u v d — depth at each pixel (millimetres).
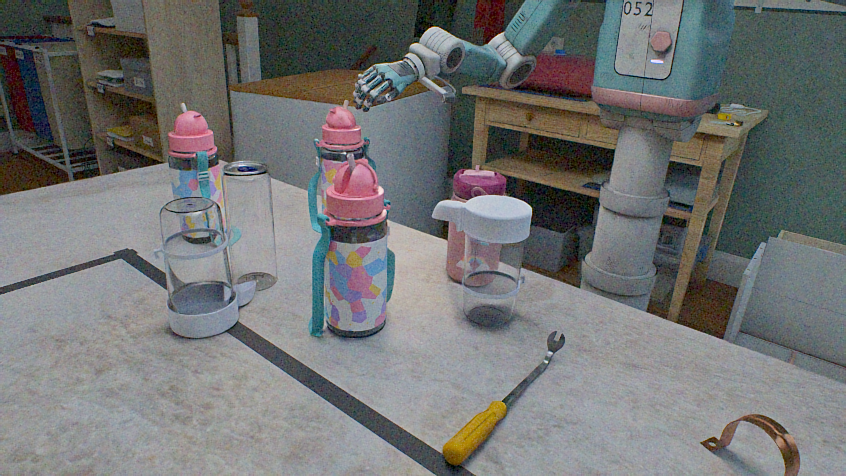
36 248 792
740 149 2198
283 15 3816
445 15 2852
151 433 470
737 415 523
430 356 592
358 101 827
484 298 626
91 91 2931
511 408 521
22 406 492
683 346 630
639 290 983
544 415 514
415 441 476
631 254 968
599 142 2117
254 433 477
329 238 569
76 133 3311
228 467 441
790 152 2186
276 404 512
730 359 609
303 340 610
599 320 676
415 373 564
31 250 785
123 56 3009
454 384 551
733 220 2393
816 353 1961
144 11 2303
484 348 610
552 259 2491
